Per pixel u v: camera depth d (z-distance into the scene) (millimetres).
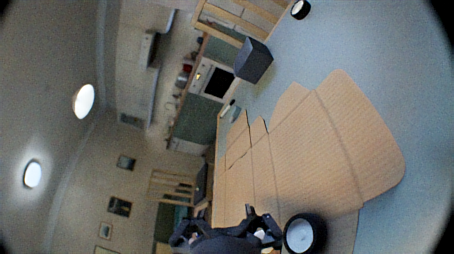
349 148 169
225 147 607
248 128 471
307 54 299
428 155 66
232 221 385
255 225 205
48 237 1267
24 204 901
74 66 1709
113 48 2251
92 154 2612
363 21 159
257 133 414
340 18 210
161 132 3655
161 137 3578
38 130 1238
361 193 133
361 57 169
